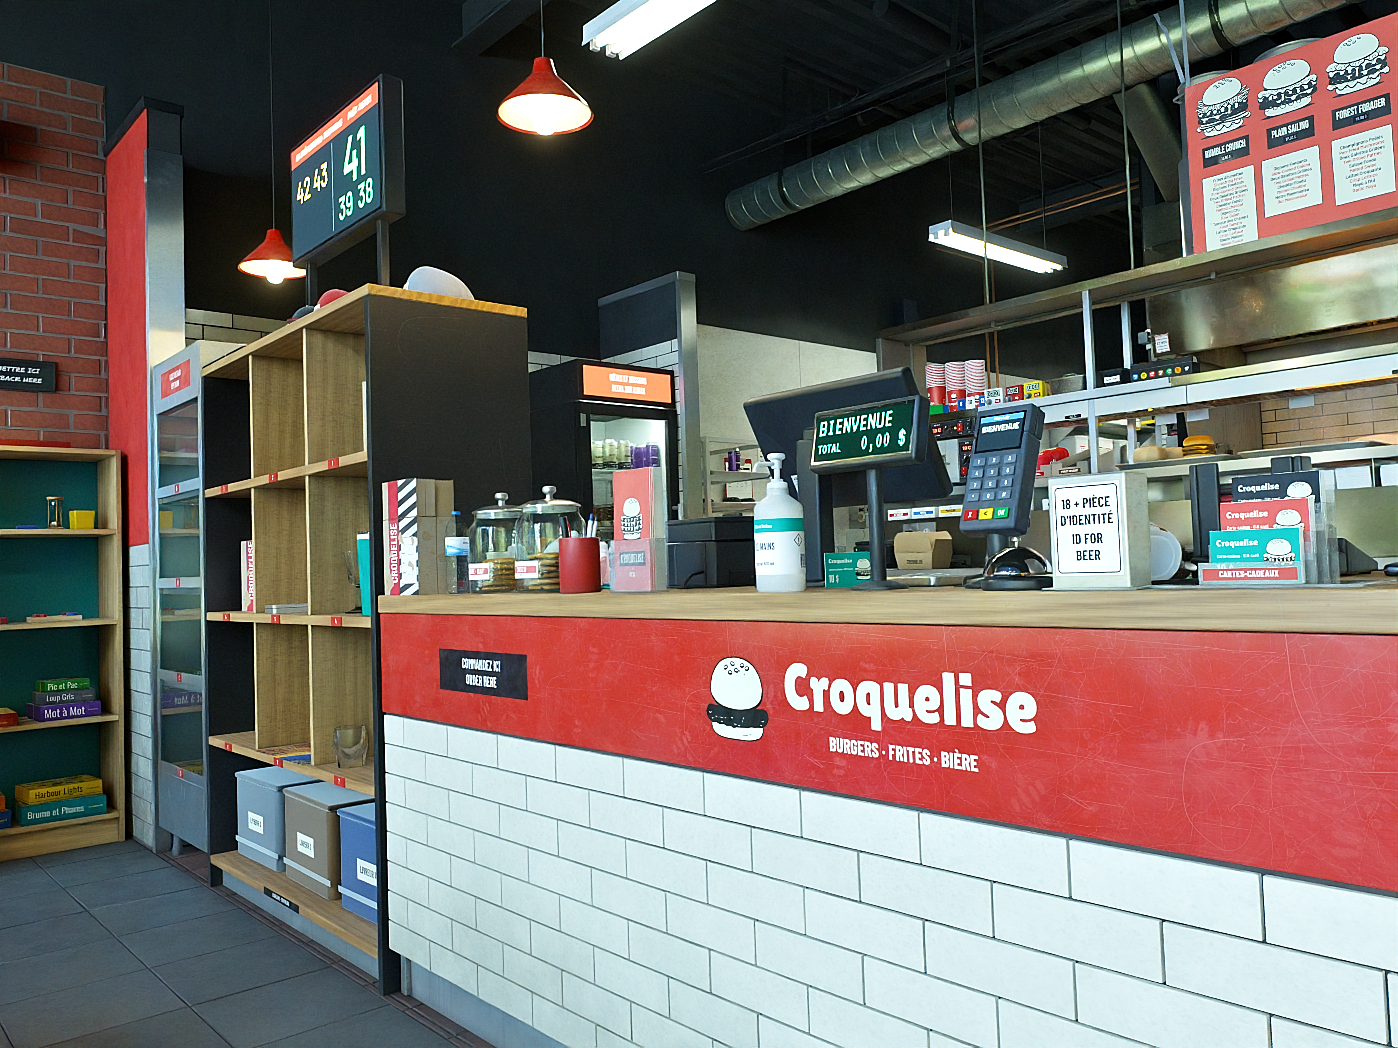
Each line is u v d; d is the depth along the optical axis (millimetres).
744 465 6624
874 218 7664
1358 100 3319
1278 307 5097
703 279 6521
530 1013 1972
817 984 1440
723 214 6665
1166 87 5727
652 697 1703
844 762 1402
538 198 5752
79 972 2645
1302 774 987
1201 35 4485
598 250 6008
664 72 6365
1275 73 3501
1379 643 941
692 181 6507
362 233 3035
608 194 6078
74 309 4252
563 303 5821
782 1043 1489
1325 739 973
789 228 7061
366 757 2858
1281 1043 1003
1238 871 1033
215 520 3416
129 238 4082
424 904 2286
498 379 2716
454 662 2184
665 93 6402
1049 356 9148
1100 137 7642
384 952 2432
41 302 4176
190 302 4542
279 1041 2208
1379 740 940
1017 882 1212
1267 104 3519
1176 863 1077
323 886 2852
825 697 1427
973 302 8434
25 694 4059
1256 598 1012
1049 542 4091
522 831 1995
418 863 2307
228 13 4716
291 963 2655
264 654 3096
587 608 1826
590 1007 1831
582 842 1850
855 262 7494
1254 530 1053
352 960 2635
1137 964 1107
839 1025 1410
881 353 4707
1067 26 5714
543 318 5729
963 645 1265
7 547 4048
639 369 5320
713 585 1988
